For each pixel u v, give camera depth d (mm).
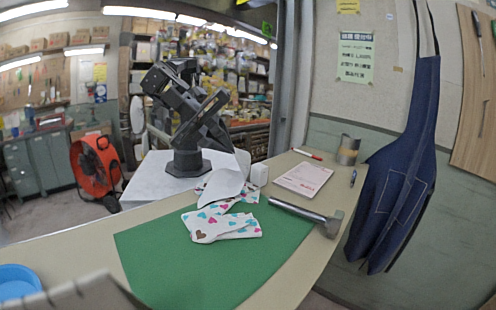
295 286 162
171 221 256
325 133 671
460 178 277
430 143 344
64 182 1345
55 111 1386
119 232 206
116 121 2191
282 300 144
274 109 755
